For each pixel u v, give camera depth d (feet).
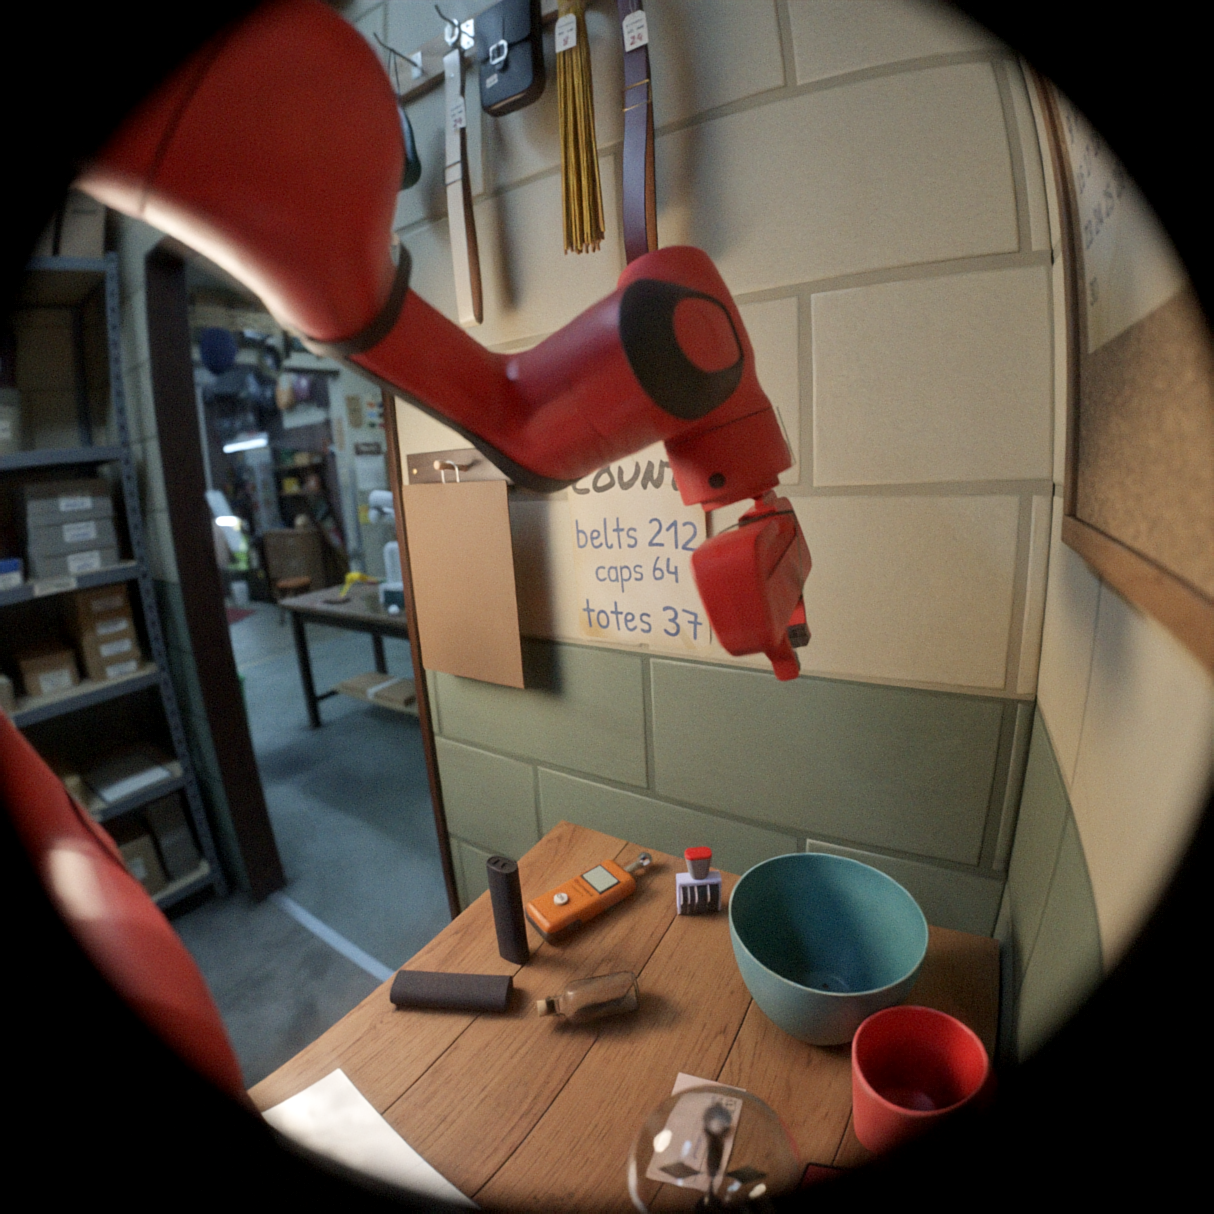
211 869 5.826
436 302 2.932
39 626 5.446
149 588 5.324
